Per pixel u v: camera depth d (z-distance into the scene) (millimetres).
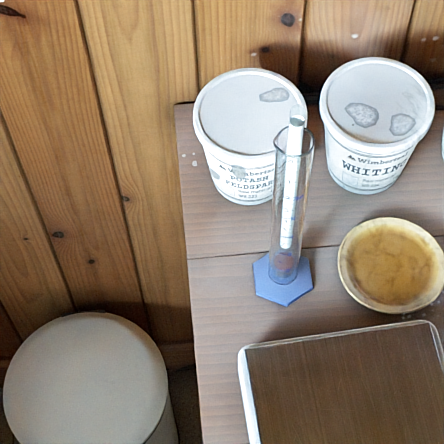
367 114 901
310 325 918
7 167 1144
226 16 938
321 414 829
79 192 1210
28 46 951
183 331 1658
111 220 1283
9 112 1046
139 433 1361
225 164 905
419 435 817
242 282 942
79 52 967
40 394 1375
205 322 922
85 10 913
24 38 940
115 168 1173
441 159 1008
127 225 1307
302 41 988
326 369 849
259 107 909
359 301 915
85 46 962
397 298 923
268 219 977
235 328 918
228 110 908
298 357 855
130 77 1011
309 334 913
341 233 967
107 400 1365
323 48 997
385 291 927
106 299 1509
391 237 957
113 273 1428
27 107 1041
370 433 819
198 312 927
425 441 814
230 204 987
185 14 931
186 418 1745
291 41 981
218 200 990
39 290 1457
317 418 827
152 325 1621
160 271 1437
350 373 847
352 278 934
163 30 949
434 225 968
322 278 942
